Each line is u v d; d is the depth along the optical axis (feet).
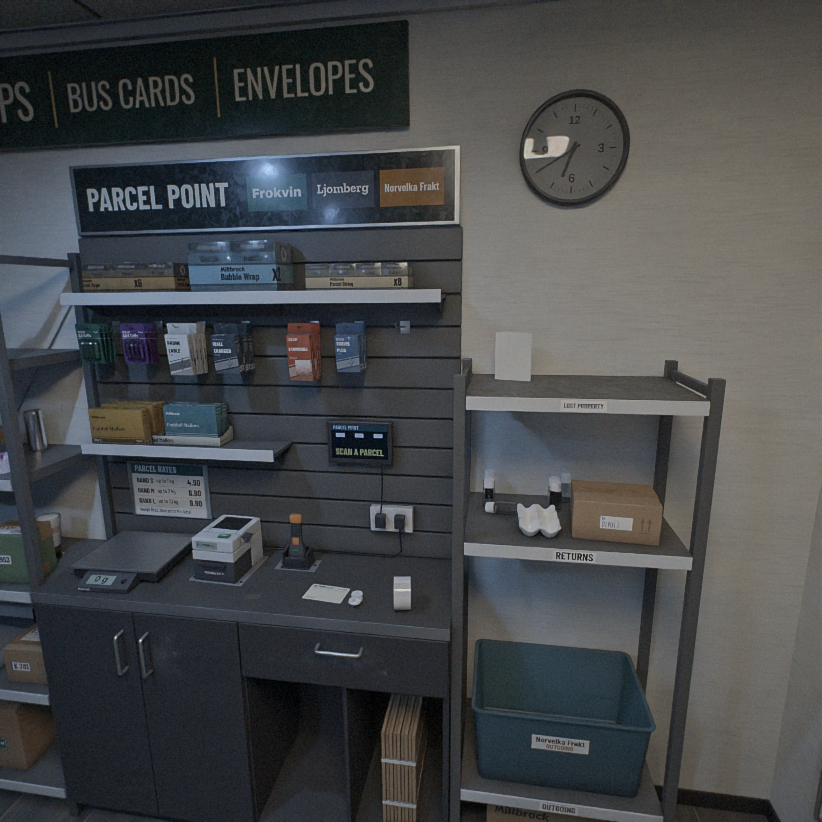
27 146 5.838
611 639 6.106
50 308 6.363
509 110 5.132
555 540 4.781
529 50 4.999
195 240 5.827
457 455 4.615
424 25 5.095
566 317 5.447
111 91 5.565
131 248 5.964
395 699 5.961
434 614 5.112
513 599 6.196
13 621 7.304
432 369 5.708
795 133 4.801
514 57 5.031
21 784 6.297
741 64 4.757
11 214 6.188
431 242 5.434
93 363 6.352
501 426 5.791
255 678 5.656
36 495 6.967
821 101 4.720
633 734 4.995
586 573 5.988
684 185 5.028
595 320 5.408
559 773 5.258
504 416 5.763
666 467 5.473
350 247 5.575
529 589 6.138
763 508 5.532
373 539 6.242
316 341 5.493
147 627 5.417
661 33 4.804
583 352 5.492
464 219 5.405
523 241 5.360
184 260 5.895
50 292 6.319
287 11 5.183
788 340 5.164
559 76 5.004
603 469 5.712
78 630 5.569
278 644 5.206
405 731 5.500
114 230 5.930
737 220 5.019
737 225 5.028
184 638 5.372
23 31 5.704
